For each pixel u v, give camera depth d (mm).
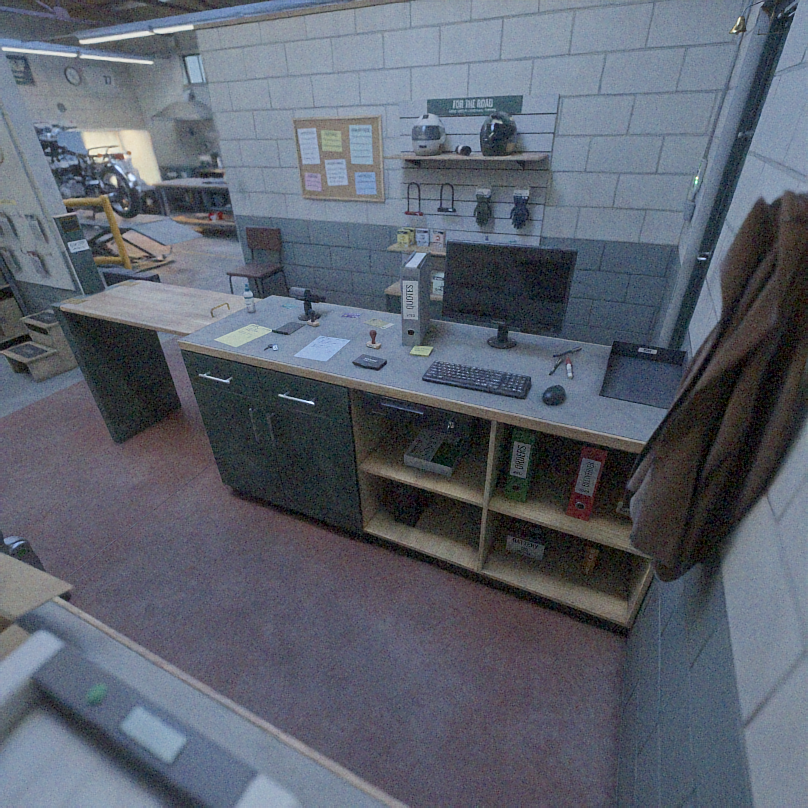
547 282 1593
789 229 657
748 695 699
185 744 479
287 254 4682
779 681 626
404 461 1895
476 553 1962
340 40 3464
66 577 2040
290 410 1867
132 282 2703
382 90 3510
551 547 1978
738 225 1503
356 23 3359
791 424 741
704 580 1022
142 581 2011
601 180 3186
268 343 1912
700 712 868
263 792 443
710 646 896
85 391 3474
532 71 3052
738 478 882
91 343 2582
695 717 886
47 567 2089
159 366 3013
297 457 2007
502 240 3661
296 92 3806
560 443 1999
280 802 436
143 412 2978
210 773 457
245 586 1976
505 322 1709
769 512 780
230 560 2096
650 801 1031
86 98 9276
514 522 1947
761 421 816
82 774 497
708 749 795
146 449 2831
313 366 1722
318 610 1870
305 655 1714
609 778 1374
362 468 1899
